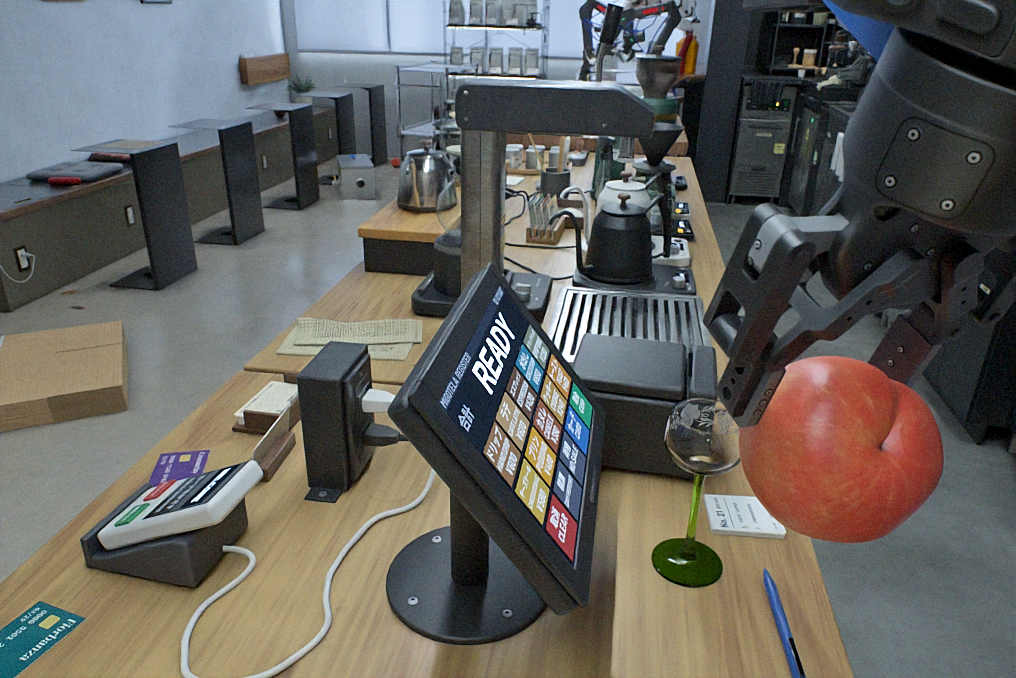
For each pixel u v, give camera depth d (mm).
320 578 669
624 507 773
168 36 5315
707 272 1475
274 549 704
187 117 5624
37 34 4161
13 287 3560
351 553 701
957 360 2682
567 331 1177
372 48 6871
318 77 7131
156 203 3751
